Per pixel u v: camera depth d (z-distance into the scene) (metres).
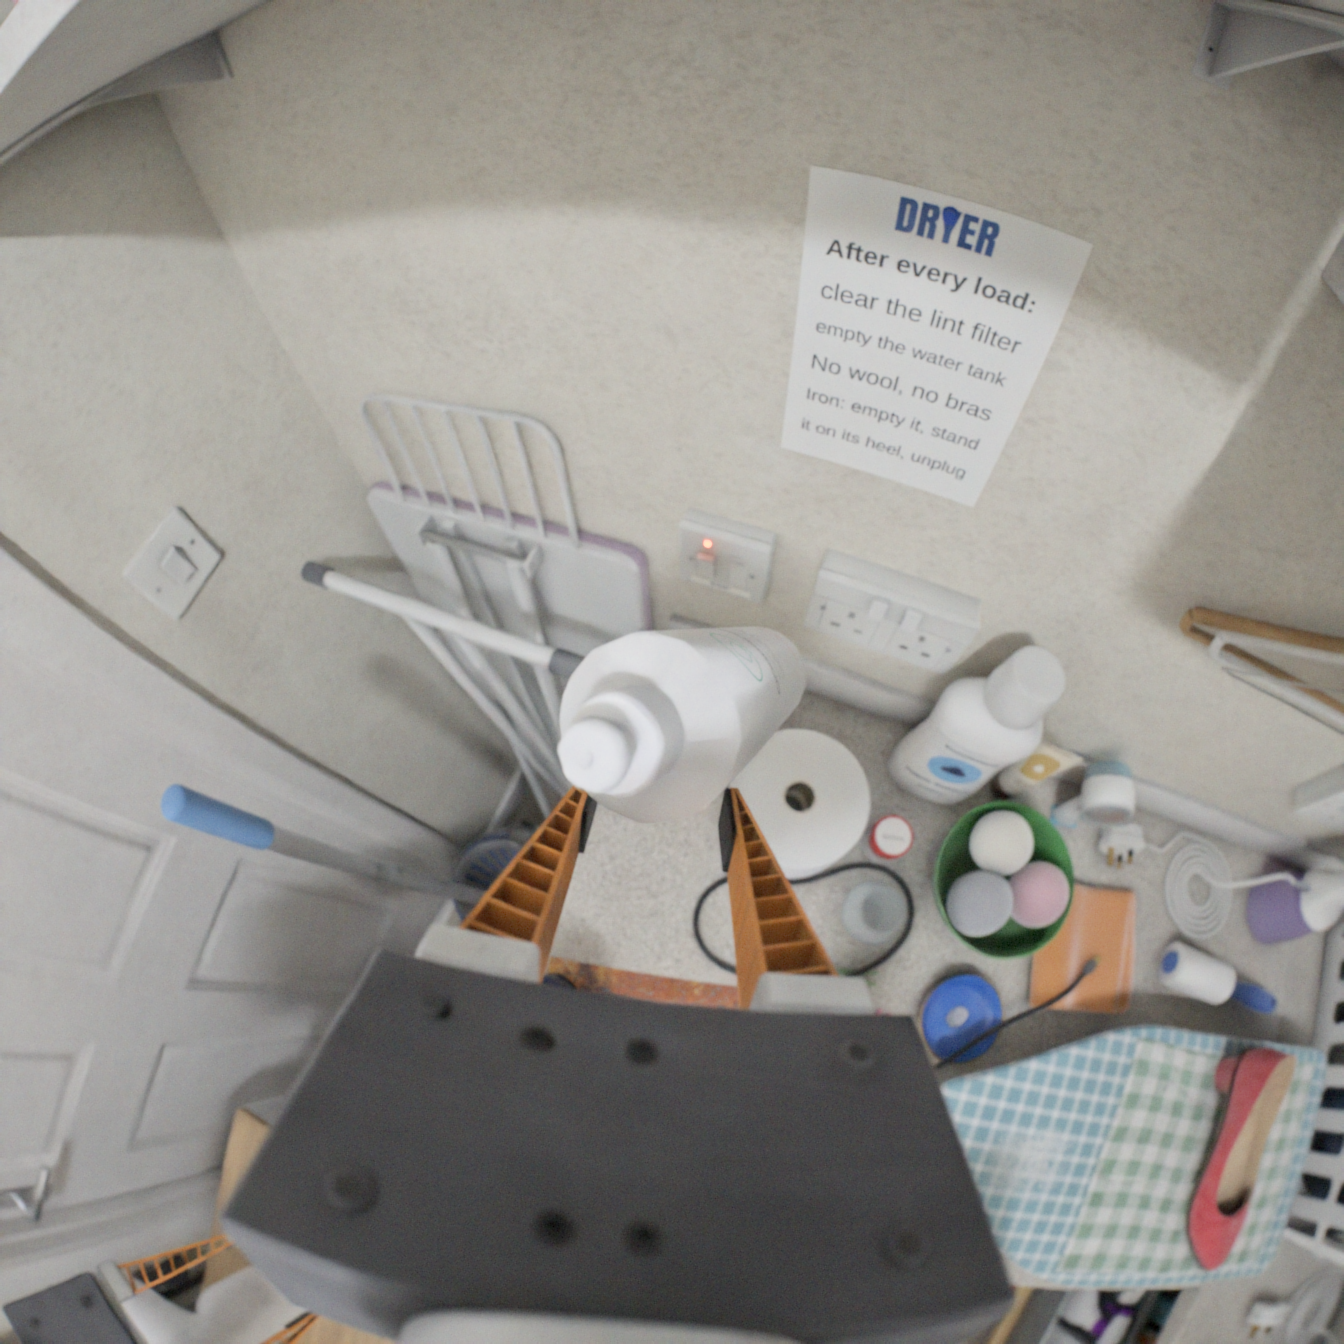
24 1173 0.348
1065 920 0.516
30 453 0.304
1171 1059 0.410
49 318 0.272
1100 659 0.460
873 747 0.685
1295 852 0.518
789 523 0.498
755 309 0.332
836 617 0.531
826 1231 0.059
